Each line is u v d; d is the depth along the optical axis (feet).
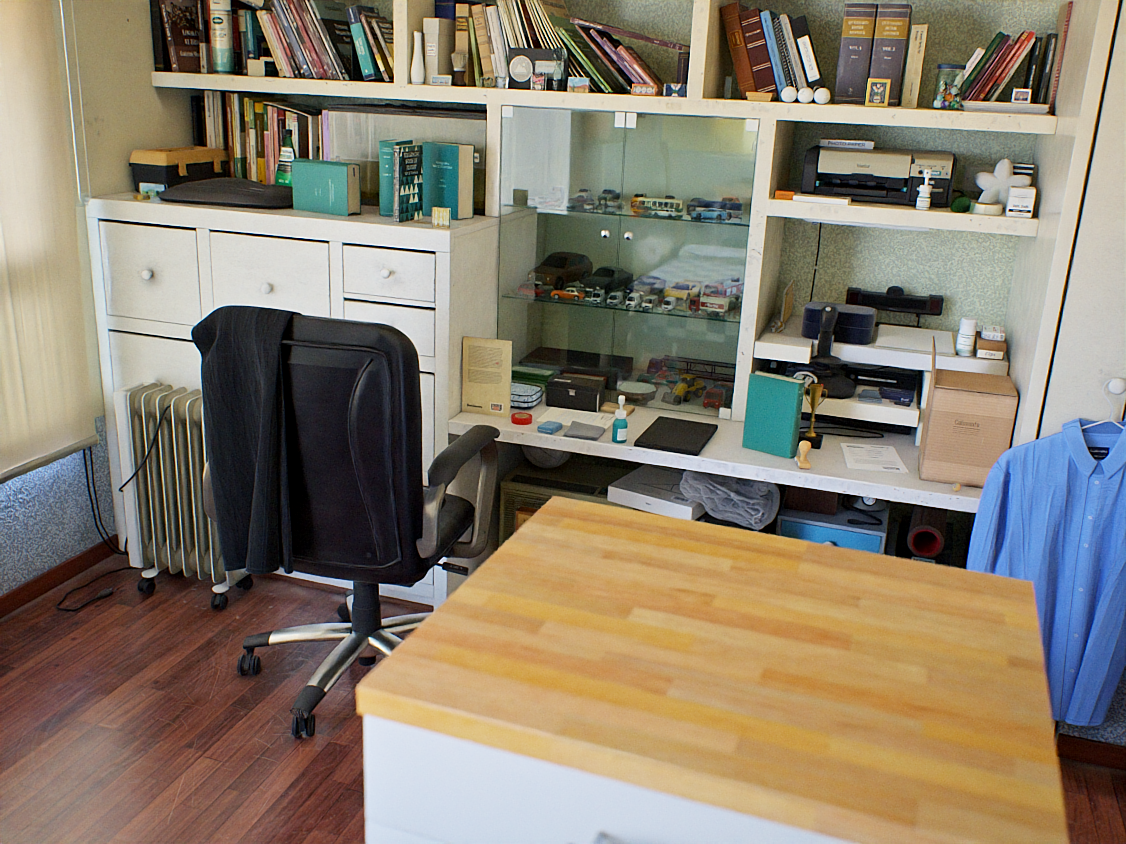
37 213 9.999
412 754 4.078
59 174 10.188
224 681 9.469
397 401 7.713
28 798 7.871
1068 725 8.849
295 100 12.577
